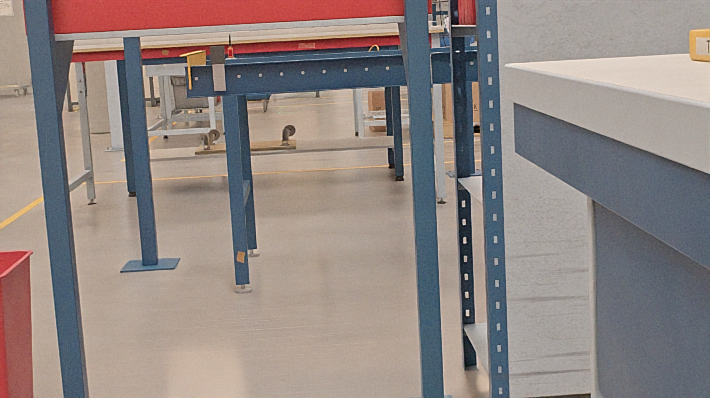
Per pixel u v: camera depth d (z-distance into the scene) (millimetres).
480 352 2720
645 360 679
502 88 2387
